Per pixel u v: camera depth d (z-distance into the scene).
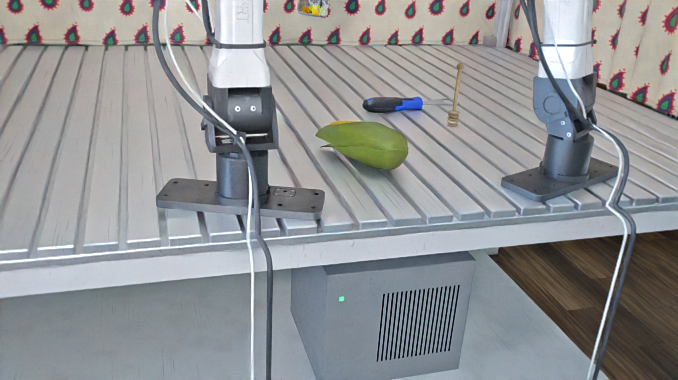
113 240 0.699
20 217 0.734
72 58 1.418
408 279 1.333
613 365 1.897
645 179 0.959
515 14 1.807
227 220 0.758
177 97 1.209
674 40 1.267
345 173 0.911
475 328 1.631
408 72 1.506
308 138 1.035
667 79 1.289
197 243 0.725
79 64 1.377
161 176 0.875
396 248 0.819
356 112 1.186
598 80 1.507
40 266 0.683
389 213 0.804
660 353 1.963
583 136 0.890
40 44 1.744
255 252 0.762
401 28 1.768
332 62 1.531
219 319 1.601
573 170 0.898
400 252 0.824
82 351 1.461
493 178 0.926
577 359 1.541
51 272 0.700
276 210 0.767
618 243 2.613
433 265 1.337
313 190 0.825
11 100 1.122
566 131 0.870
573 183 0.900
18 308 1.593
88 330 1.531
